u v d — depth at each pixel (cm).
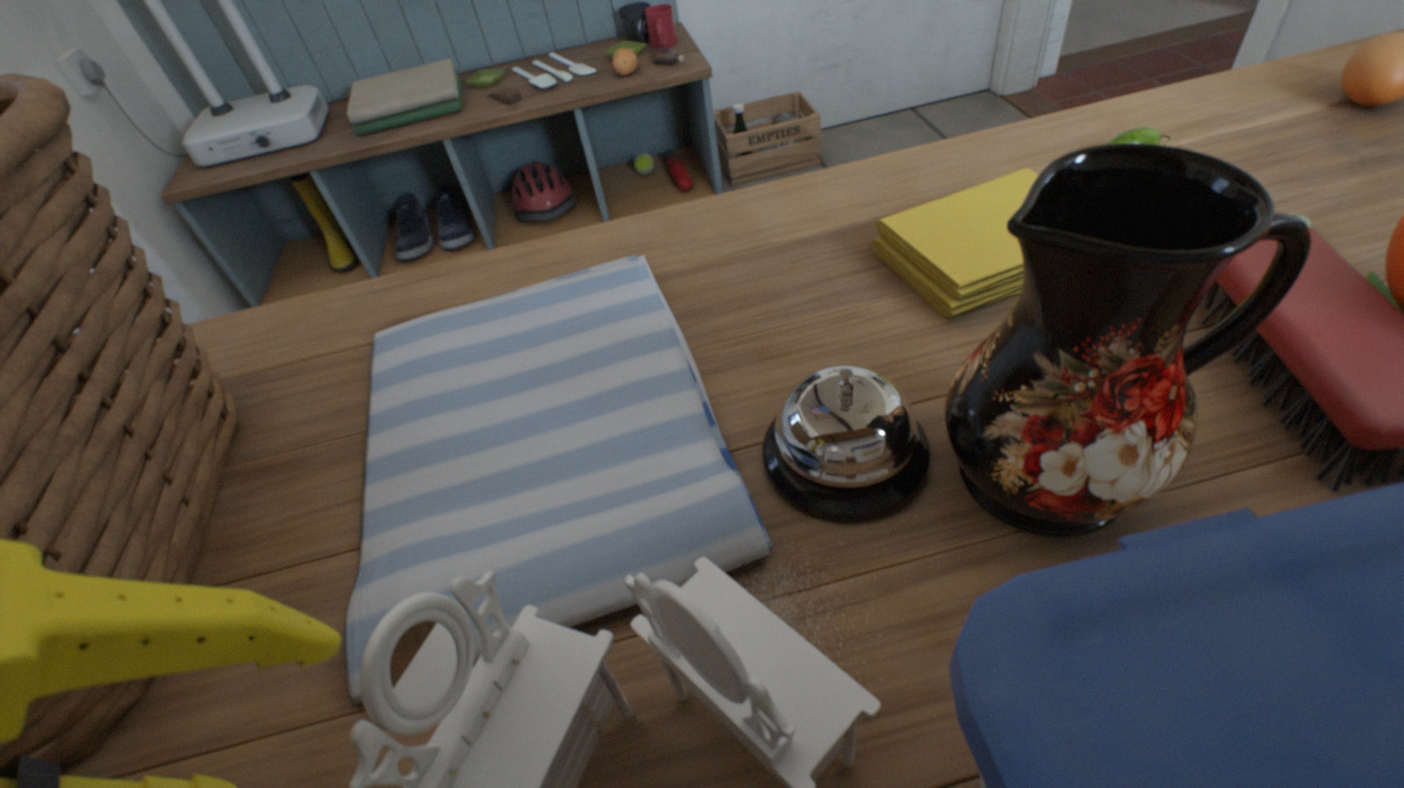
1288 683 15.8
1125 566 17.9
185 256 197.3
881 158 56.3
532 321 46.6
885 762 25.9
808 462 32.5
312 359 48.6
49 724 28.1
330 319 51.6
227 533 38.4
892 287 45.0
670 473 35.7
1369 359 30.6
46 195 31.9
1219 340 28.5
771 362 41.7
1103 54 262.9
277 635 16.3
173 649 14.7
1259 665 16.1
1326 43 140.1
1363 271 39.9
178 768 29.6
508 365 44.1
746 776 26.3
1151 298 22.3
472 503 36.5
